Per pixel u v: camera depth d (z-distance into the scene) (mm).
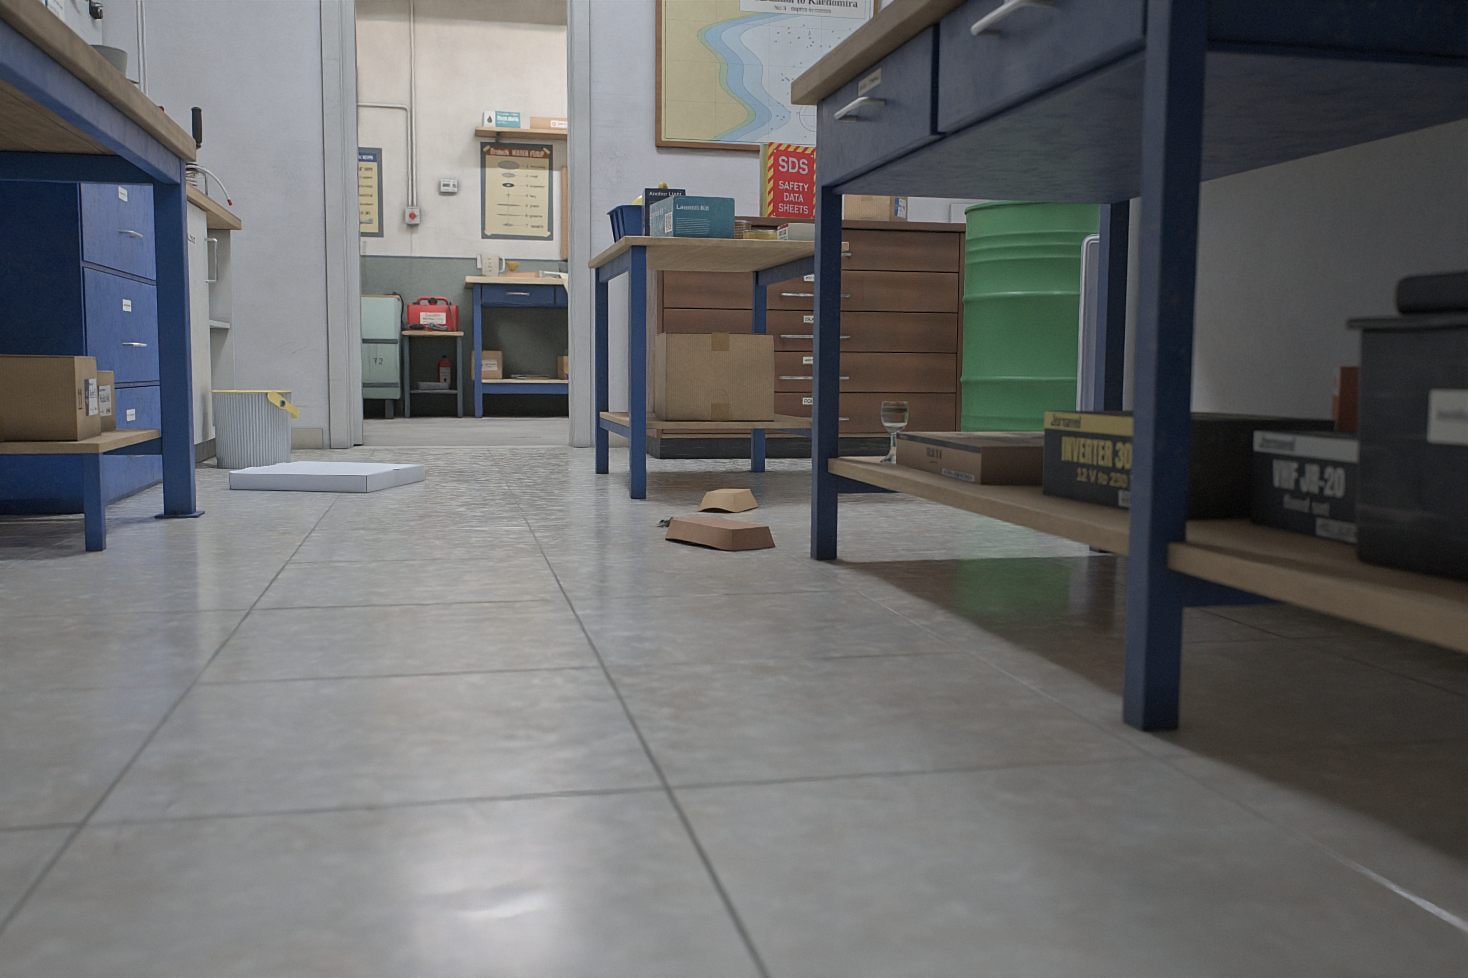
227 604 1915
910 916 847
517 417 8667
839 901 870
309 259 5303
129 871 913
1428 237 1751
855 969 772
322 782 1108
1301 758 1198
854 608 1921
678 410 3535
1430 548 1062
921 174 2094
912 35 1877
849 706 1368
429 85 8816
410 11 8732
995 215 4304
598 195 5525
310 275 5310
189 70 5144
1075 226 4196
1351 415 1515
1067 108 1553
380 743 1223
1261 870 930
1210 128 1677
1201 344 2276
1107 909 861
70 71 2066
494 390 8507
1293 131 1694
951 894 883
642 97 5527
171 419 2960
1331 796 1092
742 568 2292
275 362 5312
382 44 8728
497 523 2913
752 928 827
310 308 5321
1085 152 1869
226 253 5124
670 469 4451
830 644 1672
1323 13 1307
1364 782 1130
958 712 1348
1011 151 1865
